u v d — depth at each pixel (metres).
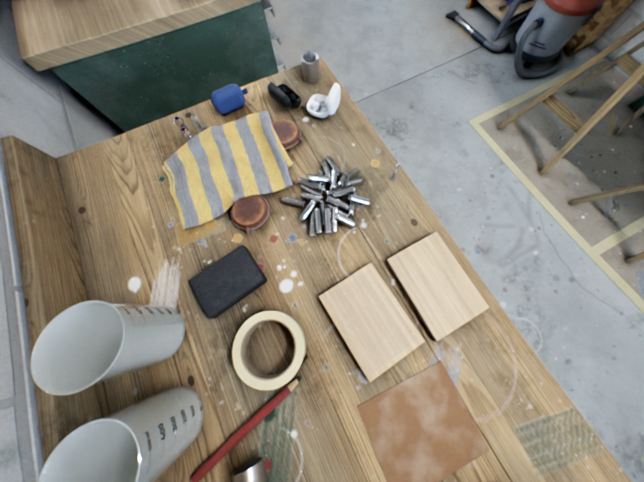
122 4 0.572
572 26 1.436
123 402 0.340
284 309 0.377
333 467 0.315
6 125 0.434
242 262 0.376
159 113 0.736
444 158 1.466
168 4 0.574
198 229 0.420
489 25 1.825
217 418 0.333
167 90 0.693
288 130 0.460
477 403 0.336
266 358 0.356
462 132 1.525
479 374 0.347
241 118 0.465
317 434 0.326
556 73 1.669
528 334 1.155
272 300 0.382
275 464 0.317
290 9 1.902
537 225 1.327
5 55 0.513
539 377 0.346
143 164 0.462
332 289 0.375
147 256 0.405
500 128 1.512
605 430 1.041
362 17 1.869
